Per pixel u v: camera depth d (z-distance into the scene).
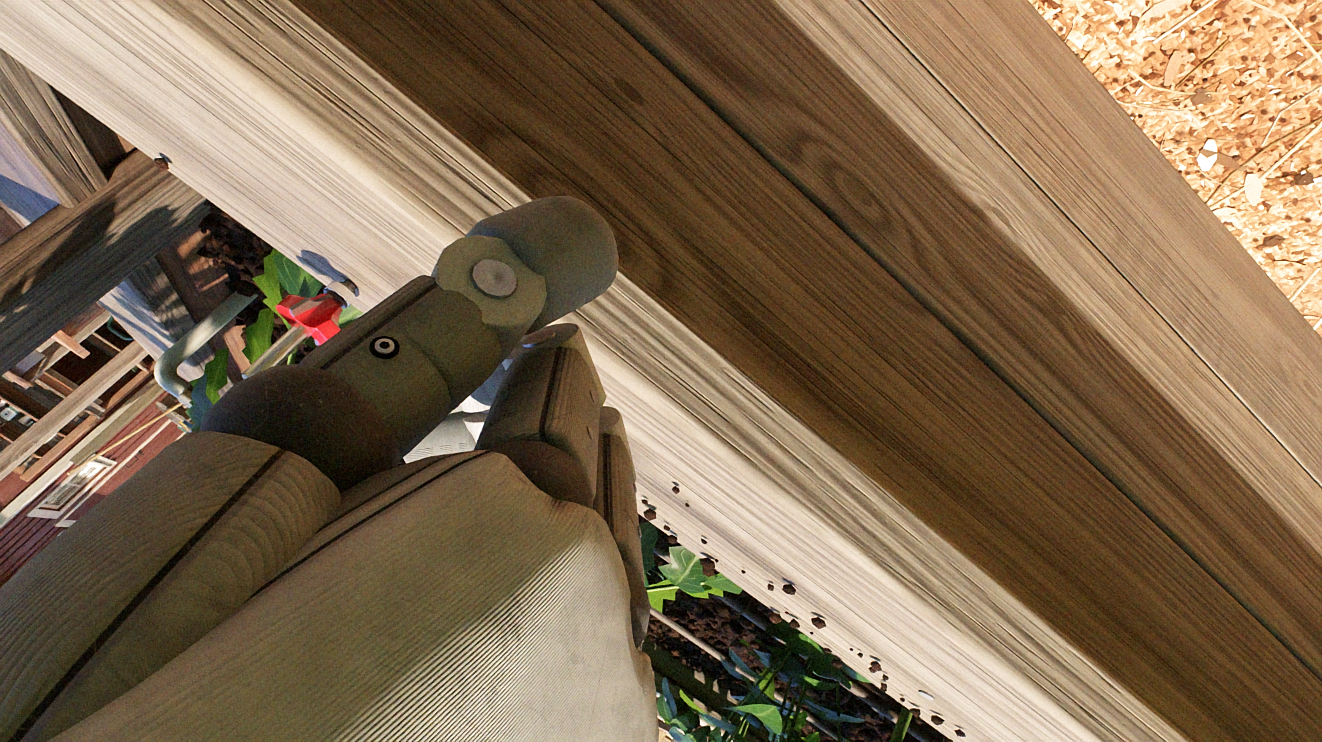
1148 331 0.566
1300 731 0.534
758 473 0.259
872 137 0.468
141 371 7.359
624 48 0.391
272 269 0.438
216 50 0.208
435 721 0.062
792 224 0.417
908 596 0.278
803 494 0.265
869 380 0.415
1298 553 0.592
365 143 0.221
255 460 0.071
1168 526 0.517
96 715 0.053
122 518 0.064
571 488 0.085
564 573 0.076
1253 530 0.568
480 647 0.067
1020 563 0.437
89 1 0.217
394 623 0.063
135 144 0.308
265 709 0.055
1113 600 0.469
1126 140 0.624
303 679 0.058
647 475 0.316
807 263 0.415
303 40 0.220
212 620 0.060
